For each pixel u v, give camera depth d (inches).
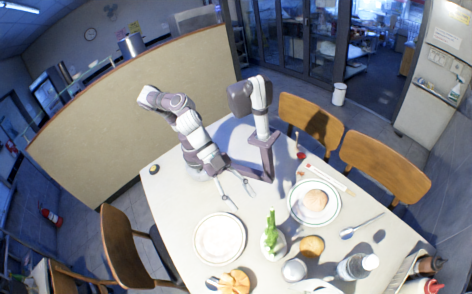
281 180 26.81
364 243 19.26
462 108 34.33
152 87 14.06
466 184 17.43
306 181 25.49
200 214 24.28
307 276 17.82
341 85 79.91
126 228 26.73
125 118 49.83
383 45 172.10
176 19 43.88
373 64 127.52
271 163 18.48
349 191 24.10
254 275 18.49
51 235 43.47
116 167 55.80
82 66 85.66
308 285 15.11
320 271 17.99
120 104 45.93
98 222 54.20
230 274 17.52
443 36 30.04
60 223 51.57
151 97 13.50
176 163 31.29
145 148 61.86
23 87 38.17
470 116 25.54
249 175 21.40
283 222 22.57
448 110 45.77
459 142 28.40
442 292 9.25
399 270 15.39
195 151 24.28
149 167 31.44
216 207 24.84
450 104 41.78
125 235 25.17
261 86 11.65
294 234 21.37
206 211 24.53
